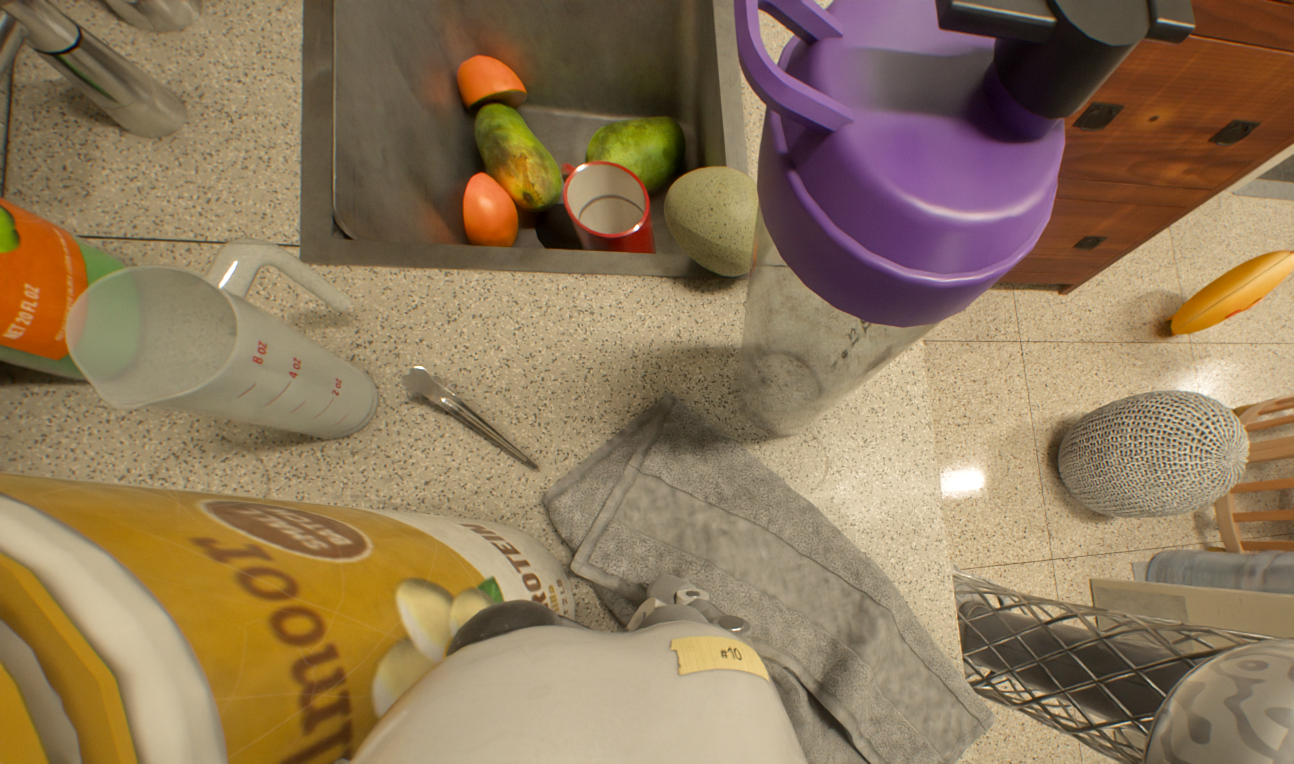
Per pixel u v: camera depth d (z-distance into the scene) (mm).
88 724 51
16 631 51
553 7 351
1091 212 1065
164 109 219
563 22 361
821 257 100
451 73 367
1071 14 72
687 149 453
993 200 89
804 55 88
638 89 417
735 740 51
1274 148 918
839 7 87
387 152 281
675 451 243
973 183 88
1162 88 759
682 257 269
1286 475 1573
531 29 364
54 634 51
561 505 228
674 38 379
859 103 85
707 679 55
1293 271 1695
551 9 352
